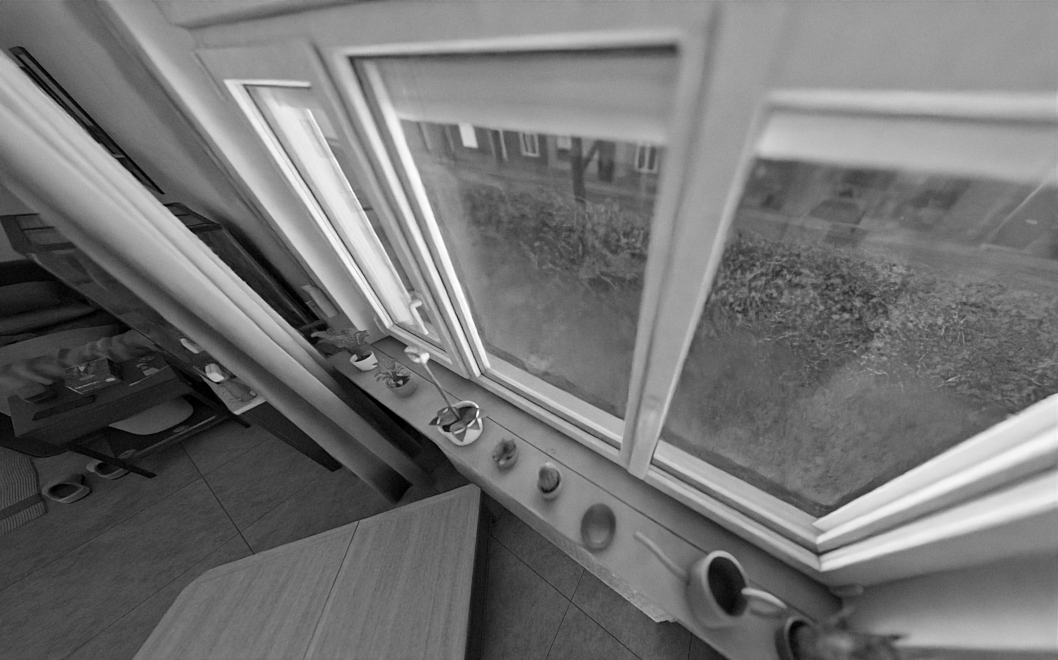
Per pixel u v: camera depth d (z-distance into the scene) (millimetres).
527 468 855
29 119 479
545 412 977
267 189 854
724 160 277
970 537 386
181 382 1458
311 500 1451
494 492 1291
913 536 451
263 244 1163
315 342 1440
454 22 349
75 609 1078
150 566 1195
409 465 1347
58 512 1318
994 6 168
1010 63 175
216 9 529
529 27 312
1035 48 169
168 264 613
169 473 1497
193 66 687
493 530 1413
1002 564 409
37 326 1753
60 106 1621
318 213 911
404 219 675
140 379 1398
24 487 1383
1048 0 159
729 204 297
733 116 255
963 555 409
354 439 1180
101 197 532
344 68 500
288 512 1399
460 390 1086
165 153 1093
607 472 867
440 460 1686
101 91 1030
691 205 316
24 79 515
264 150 792
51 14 810
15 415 1191
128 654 1002
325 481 1532
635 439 696
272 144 779
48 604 1082
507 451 835
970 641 413
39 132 488
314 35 477
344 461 1151
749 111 247
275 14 495
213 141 753
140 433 1479
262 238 1111
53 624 1043
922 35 185
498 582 1252
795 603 648
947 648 441
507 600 1206
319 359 1075
